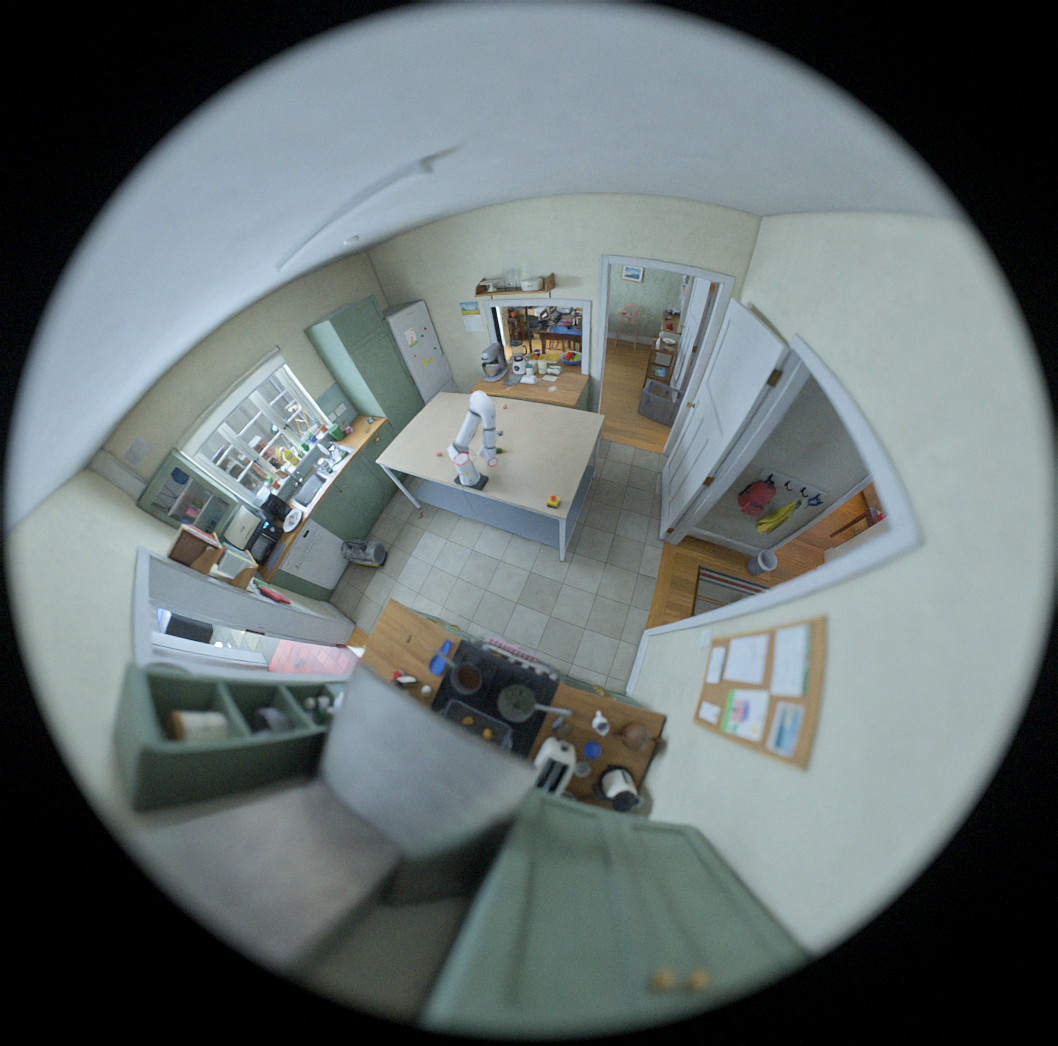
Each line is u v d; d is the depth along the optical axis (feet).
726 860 0.679
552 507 5.466
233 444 4.830
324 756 1.120
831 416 2.723
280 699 1.611
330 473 7.144
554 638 6.785
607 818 1.398
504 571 7.977
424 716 1.658
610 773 2.750
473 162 1.249
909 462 0.680
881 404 0.901
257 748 0.876
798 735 0.975
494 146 0.959
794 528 5.278
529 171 1.767
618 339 15.822
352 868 0.429
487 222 4.451
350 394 7.684
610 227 3.864
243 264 1.164
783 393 2.676
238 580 3.625
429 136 0.609
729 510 6.098
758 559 6.363
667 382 11.269
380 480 8.995
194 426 3.236
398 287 6.919
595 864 0.818
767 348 2.582
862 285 0.746
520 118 0.562
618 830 1.224
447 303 7.241
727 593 6.678
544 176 2.033
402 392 8.494
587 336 6.886
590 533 8.337
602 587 7.387
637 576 7.425
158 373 1.696
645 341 15.166
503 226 4.497
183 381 2.603
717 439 4.532
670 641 4.593
